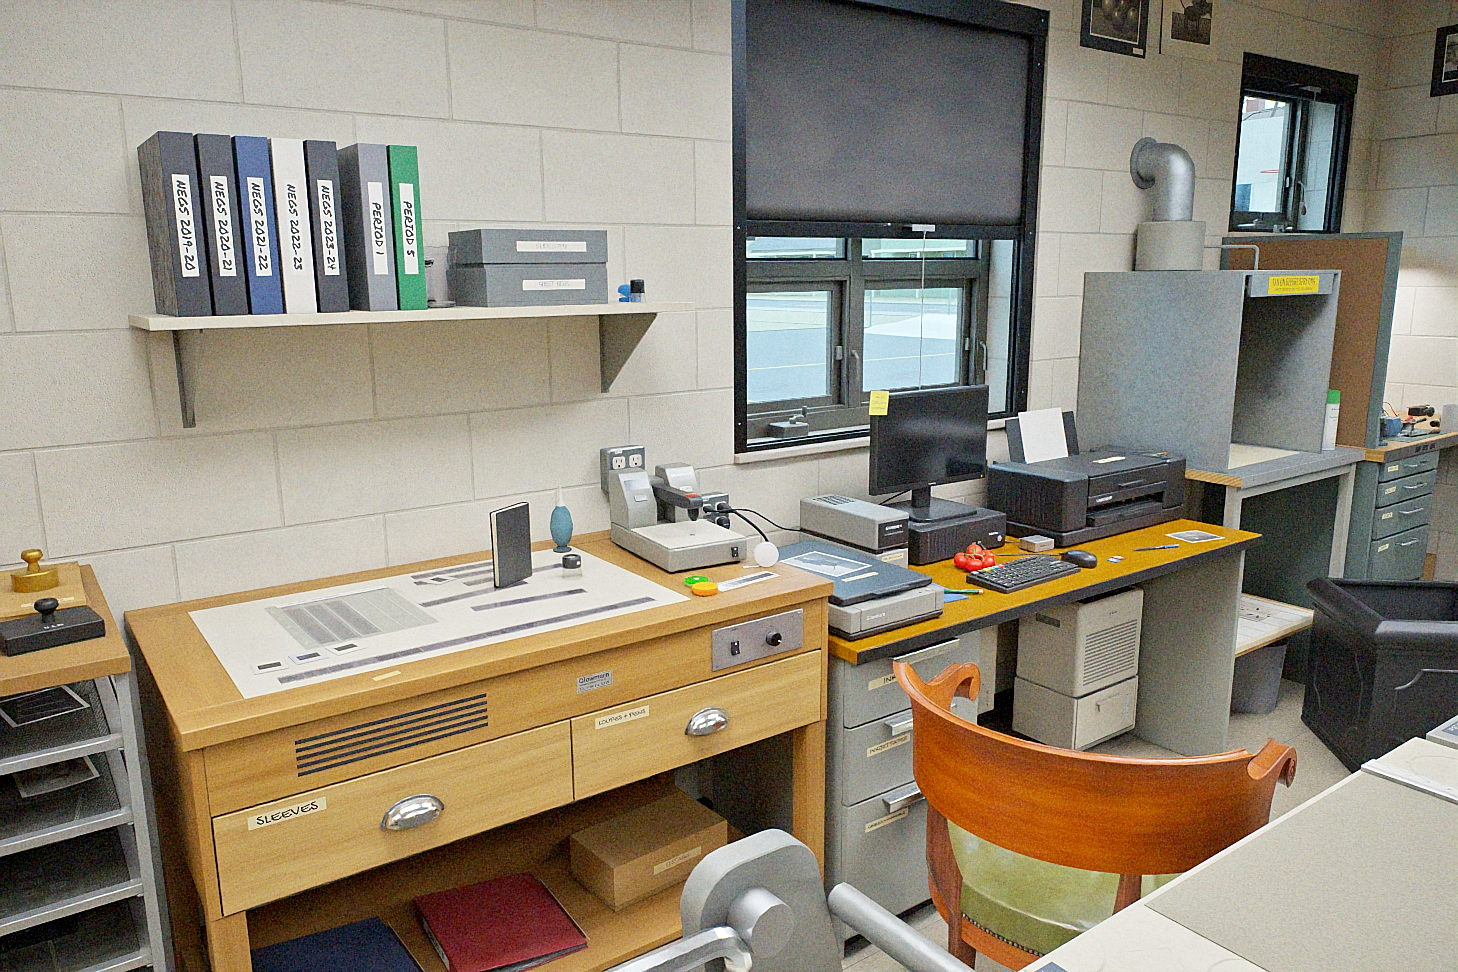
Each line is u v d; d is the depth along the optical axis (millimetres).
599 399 2480
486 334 2291
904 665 1920
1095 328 3445
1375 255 3460
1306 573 3782
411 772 1649
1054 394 3469
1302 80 4048
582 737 1824
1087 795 1593
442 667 1664
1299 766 3215
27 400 1824
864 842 2290
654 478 2395
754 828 2545
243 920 1536
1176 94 3591
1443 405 3915
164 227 1713
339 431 2142
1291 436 3536
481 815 1733
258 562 2091
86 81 1800
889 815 2323
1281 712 3605
